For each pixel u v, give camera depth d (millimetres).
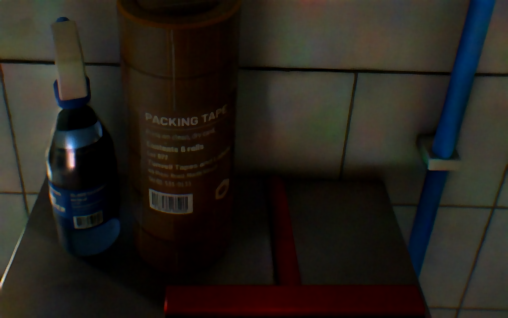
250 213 610
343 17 563
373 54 583
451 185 660
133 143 487
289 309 485
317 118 619
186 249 522
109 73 598
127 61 449
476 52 527
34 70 599
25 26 578
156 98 444
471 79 543
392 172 653
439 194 612
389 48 579
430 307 763
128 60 447
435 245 707
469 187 660
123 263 549
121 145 644
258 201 626
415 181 658
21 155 655
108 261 551
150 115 454
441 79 591
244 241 576
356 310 486
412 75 590
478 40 521
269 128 627
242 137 634
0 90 613
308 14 563
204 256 534
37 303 509
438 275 733
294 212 612
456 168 590
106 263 549
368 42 576
